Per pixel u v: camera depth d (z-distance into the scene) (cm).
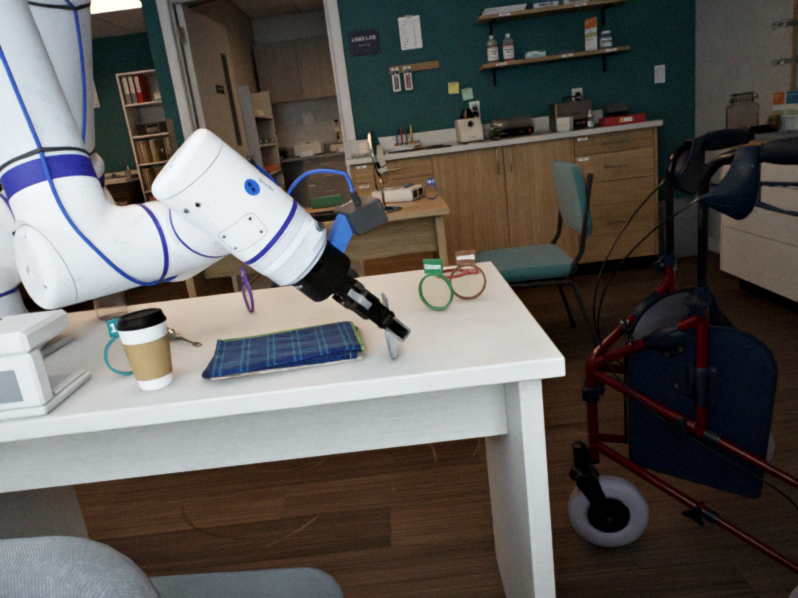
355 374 81.9
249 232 70.2
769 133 287.6
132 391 86.0
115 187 665.0
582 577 142.7
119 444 101.2
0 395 80.5
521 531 99.4
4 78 66.9
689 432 128.9
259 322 111.9
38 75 69.1
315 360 86.1
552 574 92.2
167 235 74.4
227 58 500.7
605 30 403.9
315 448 101.8
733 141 140.1
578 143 367.1
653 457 136.4
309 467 206.0
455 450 205.0
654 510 162.7
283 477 201.9
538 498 88.8
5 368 79.6
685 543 149.3
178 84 408.6
